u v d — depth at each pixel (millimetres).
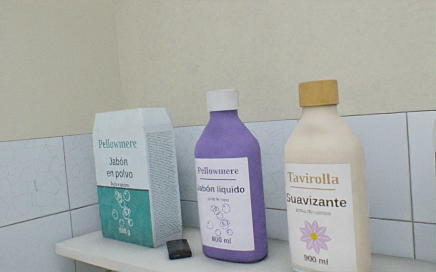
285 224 687
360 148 481
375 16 566
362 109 589
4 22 739
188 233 773
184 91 806
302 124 502
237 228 588
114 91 915
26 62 767
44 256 782
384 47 562
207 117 774
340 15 597
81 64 854
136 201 713
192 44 782
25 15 768
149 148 692
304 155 495
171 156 727
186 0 781
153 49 851
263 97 692
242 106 721
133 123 701
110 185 761
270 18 670
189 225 831
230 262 602
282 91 668
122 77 922
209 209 612
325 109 490
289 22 649
